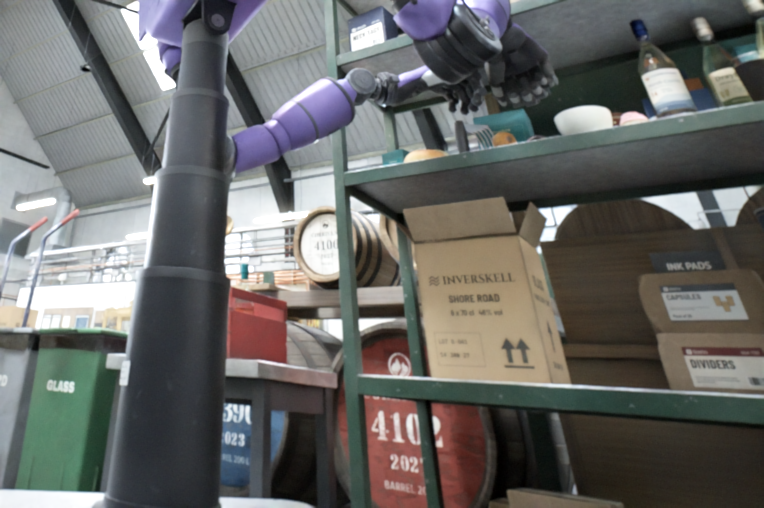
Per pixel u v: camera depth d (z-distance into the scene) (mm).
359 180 1579
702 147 1276
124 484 784
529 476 1556
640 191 1504
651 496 1298
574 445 1422
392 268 2368
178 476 777
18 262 17143
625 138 1220
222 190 1045
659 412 990
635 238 1601
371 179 1558
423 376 1603
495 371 1272
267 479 1416
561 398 1083
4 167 17795
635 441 1357
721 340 1156
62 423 1916
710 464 1265
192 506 767
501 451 1506
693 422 1244
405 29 1039
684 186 1450
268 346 1775
